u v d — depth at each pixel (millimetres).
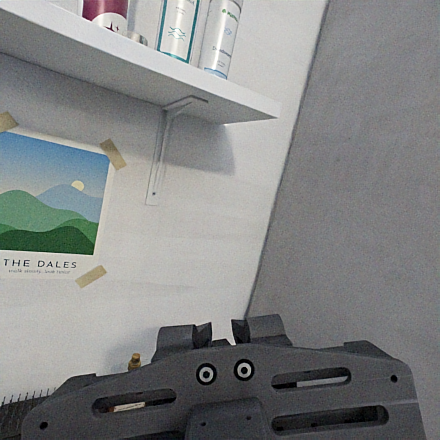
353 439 105
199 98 305
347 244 386
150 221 455
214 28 346
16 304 398
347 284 379
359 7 420
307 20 491
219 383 105
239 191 517
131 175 423
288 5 468
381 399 106
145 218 450
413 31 344
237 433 87
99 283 443
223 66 358
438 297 286
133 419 103
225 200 508
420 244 306
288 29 479
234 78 457
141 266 467
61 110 363
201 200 486
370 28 398
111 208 422
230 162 493
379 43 382
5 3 197
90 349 464
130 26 374
